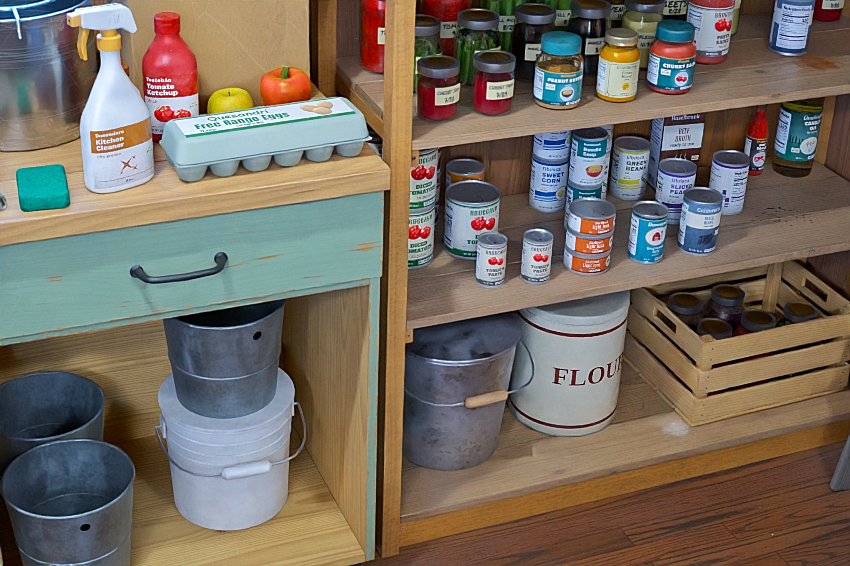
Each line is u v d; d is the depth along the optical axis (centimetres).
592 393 285.4
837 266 321.4
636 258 265.6
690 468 292.0
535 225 278.3
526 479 276.3
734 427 294.5
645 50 257.7
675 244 273.2
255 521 258.1
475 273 260.1
